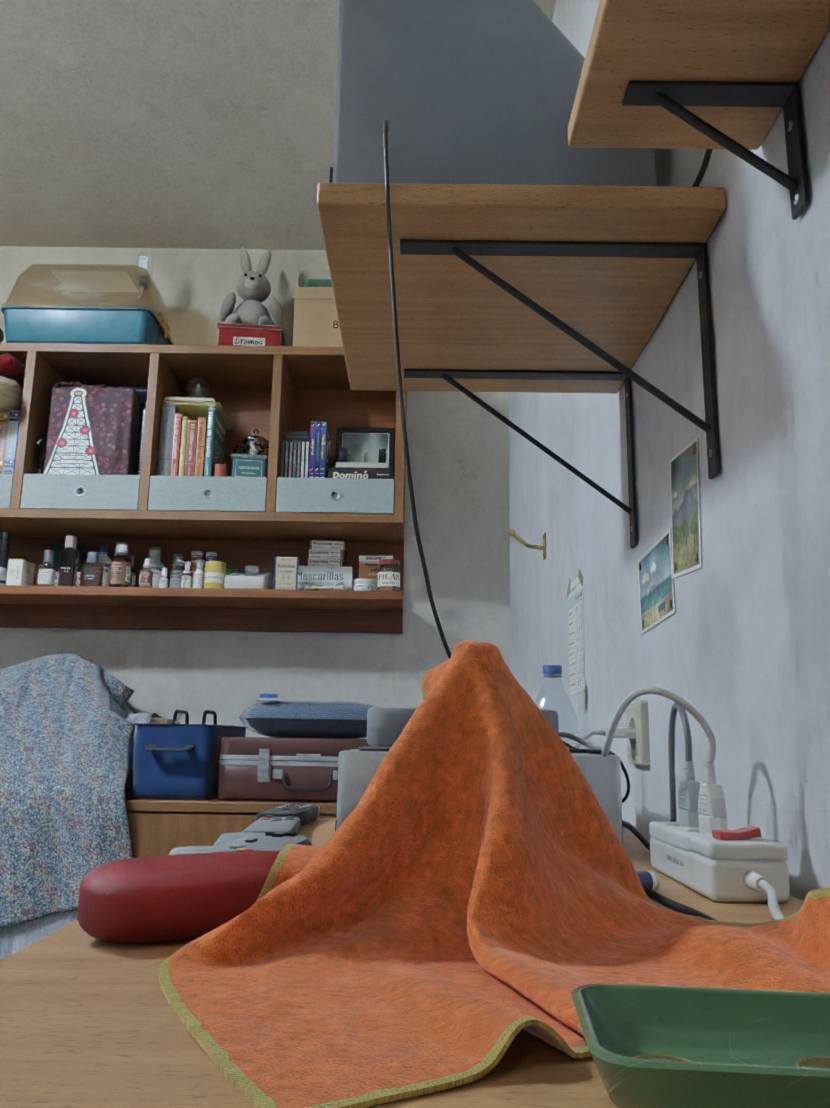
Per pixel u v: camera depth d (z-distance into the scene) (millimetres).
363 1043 303
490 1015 302
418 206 842
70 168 2575
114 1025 325
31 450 2602
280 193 2677
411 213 853
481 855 446
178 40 2094
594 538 1451
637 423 1177
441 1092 268
